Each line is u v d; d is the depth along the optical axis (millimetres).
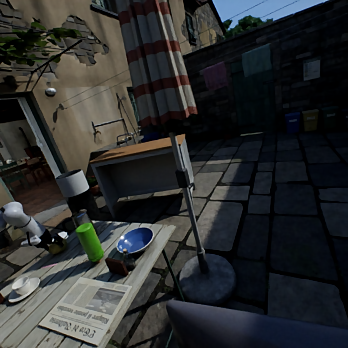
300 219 1907
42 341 642
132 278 800
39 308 769
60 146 3559
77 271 915
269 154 3767
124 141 4570
